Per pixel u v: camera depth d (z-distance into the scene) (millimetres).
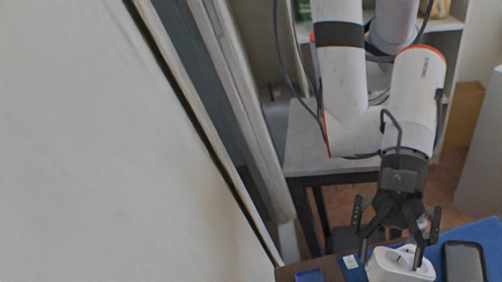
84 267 159
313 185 732
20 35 157
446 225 1694
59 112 170
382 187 321
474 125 2029
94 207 178
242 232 499
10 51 149
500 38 1831
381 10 544
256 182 1427
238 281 410
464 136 2091
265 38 1466
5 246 122
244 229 517
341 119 449
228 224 433
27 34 162
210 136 409
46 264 138
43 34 174
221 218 409
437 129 401
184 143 346
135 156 236
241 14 1366
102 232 179
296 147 746
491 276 562
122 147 222
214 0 873
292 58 1571
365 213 1742
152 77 307
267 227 1662
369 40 623
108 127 212
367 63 643
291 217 1681
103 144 201
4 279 119
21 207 133
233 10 1346
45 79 166
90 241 168
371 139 472
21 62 154
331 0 365
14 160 136
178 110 355
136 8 289
